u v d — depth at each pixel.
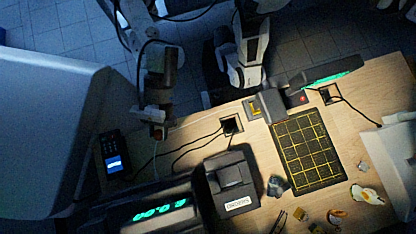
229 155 0.526
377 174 0.624
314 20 1.724
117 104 0.801
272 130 0.651
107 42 1.713
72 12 1.774
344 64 0.434
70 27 1.746
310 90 0.678
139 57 0.378
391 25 1.705
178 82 1.635
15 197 0.557
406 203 0.544
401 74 0.684
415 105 0.663
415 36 1.683
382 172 0.592
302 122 0.655
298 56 1.663
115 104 0.783
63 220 1.429
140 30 0.409
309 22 1.721
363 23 1.712
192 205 0.326
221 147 0.646
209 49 1.502
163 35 1.717
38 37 1.732
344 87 0.678
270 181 0.571
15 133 0.591
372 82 0.680
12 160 0.577
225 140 0.650
